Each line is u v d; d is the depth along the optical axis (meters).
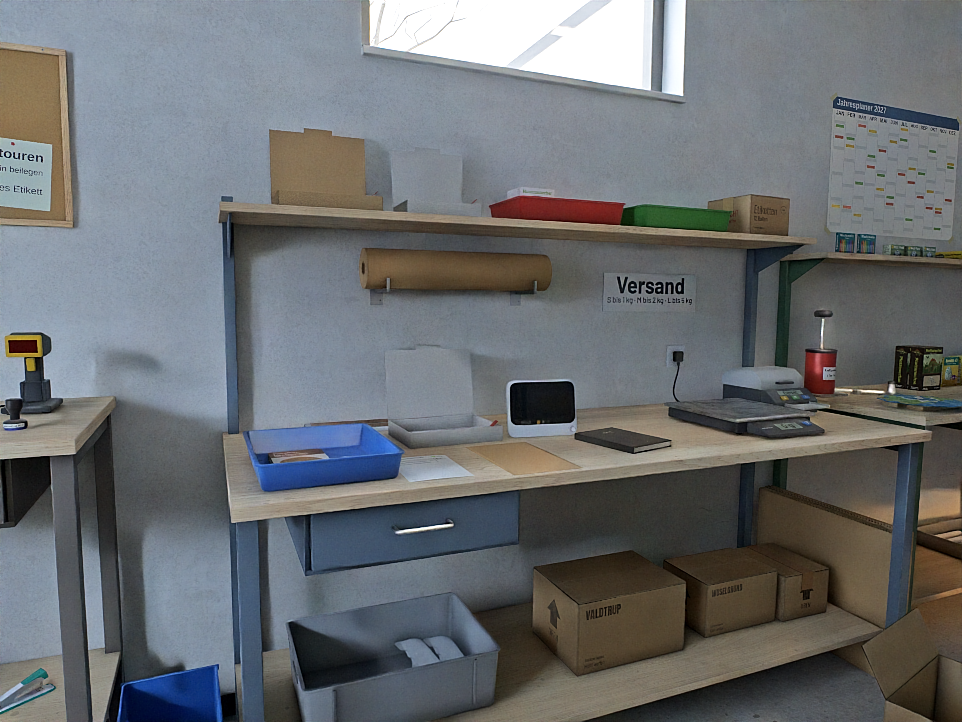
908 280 2.988
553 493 2.352
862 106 2.771
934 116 2.954
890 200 2.889
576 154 2.264
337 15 1.916
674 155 2.423
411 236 2.064
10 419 1.308
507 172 2.171
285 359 1.949
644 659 1.943
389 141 2.010
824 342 2.813
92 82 1.695
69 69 1.673
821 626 2.148
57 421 1.401
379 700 1.586
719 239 2.197
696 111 2.443
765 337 2.678
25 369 1.531
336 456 1.599
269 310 1.919
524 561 2.332
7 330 1.673
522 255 2.088
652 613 1.938
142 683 1.541
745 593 2.120
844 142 2.749
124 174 1.743
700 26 2.416
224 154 1.834
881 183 2.857
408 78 2.015
